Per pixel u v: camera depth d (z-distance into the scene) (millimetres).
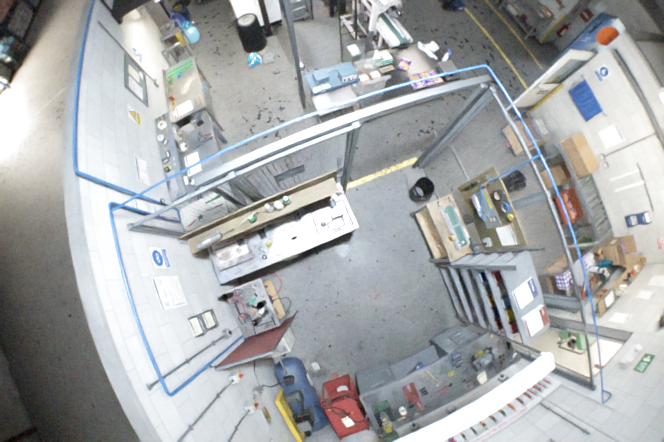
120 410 3490
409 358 3486
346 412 2847
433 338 3593
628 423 901
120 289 1454
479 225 2922
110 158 1779
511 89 4379
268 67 4439
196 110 3392
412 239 3959
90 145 1539
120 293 1439
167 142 2778
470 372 2802
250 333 2991
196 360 1946
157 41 3527
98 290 1247
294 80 4383
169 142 2791
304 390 3171
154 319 1681
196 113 3148
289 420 2713
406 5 4708
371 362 3691
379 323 3781
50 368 3552
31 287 3833
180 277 2318
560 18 3668
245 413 2195
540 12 3819
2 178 4283
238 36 4588
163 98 3302
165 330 1749
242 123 4267
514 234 2299
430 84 3585
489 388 2610
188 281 2437
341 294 3851
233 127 4259
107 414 3457
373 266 3907
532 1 3876
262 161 1856
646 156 2080
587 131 3034
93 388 3539
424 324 3766
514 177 3811
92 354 3656
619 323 1996
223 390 2050
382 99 3573
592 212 3156
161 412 1250
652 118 1718
